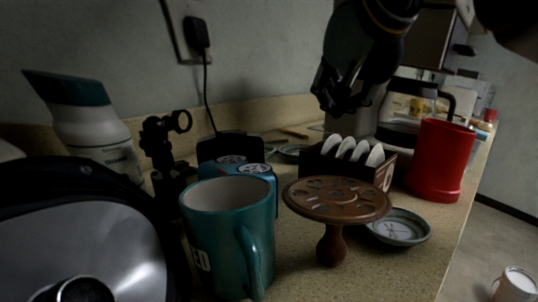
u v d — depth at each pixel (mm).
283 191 258
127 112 427
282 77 702
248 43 560
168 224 237
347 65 257
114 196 179
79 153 304
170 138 503
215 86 547
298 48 694
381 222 380
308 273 301
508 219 2708
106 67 381
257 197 258
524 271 1576
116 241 187
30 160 133
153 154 325
